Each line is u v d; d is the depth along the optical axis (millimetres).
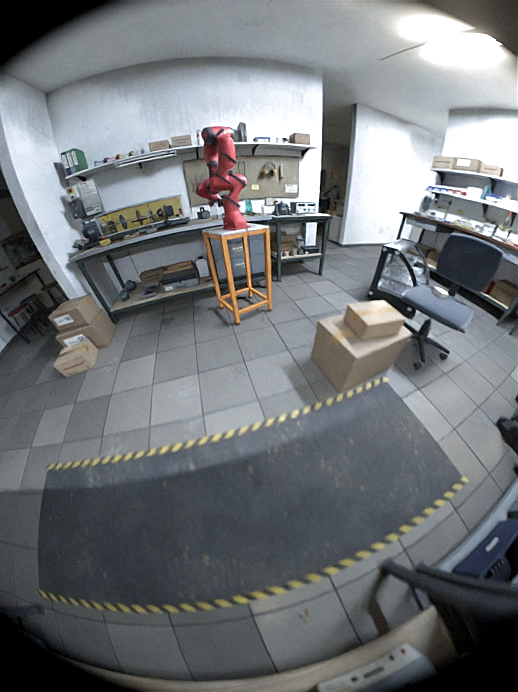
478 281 903
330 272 2480
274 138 1536
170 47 516
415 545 466
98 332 1407
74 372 1271
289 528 601
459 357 1217
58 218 1125
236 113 1261
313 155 1754
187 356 1398
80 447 842
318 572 457
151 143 1162
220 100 1125
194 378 1238
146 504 661
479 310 1722
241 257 1795
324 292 2043
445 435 810
